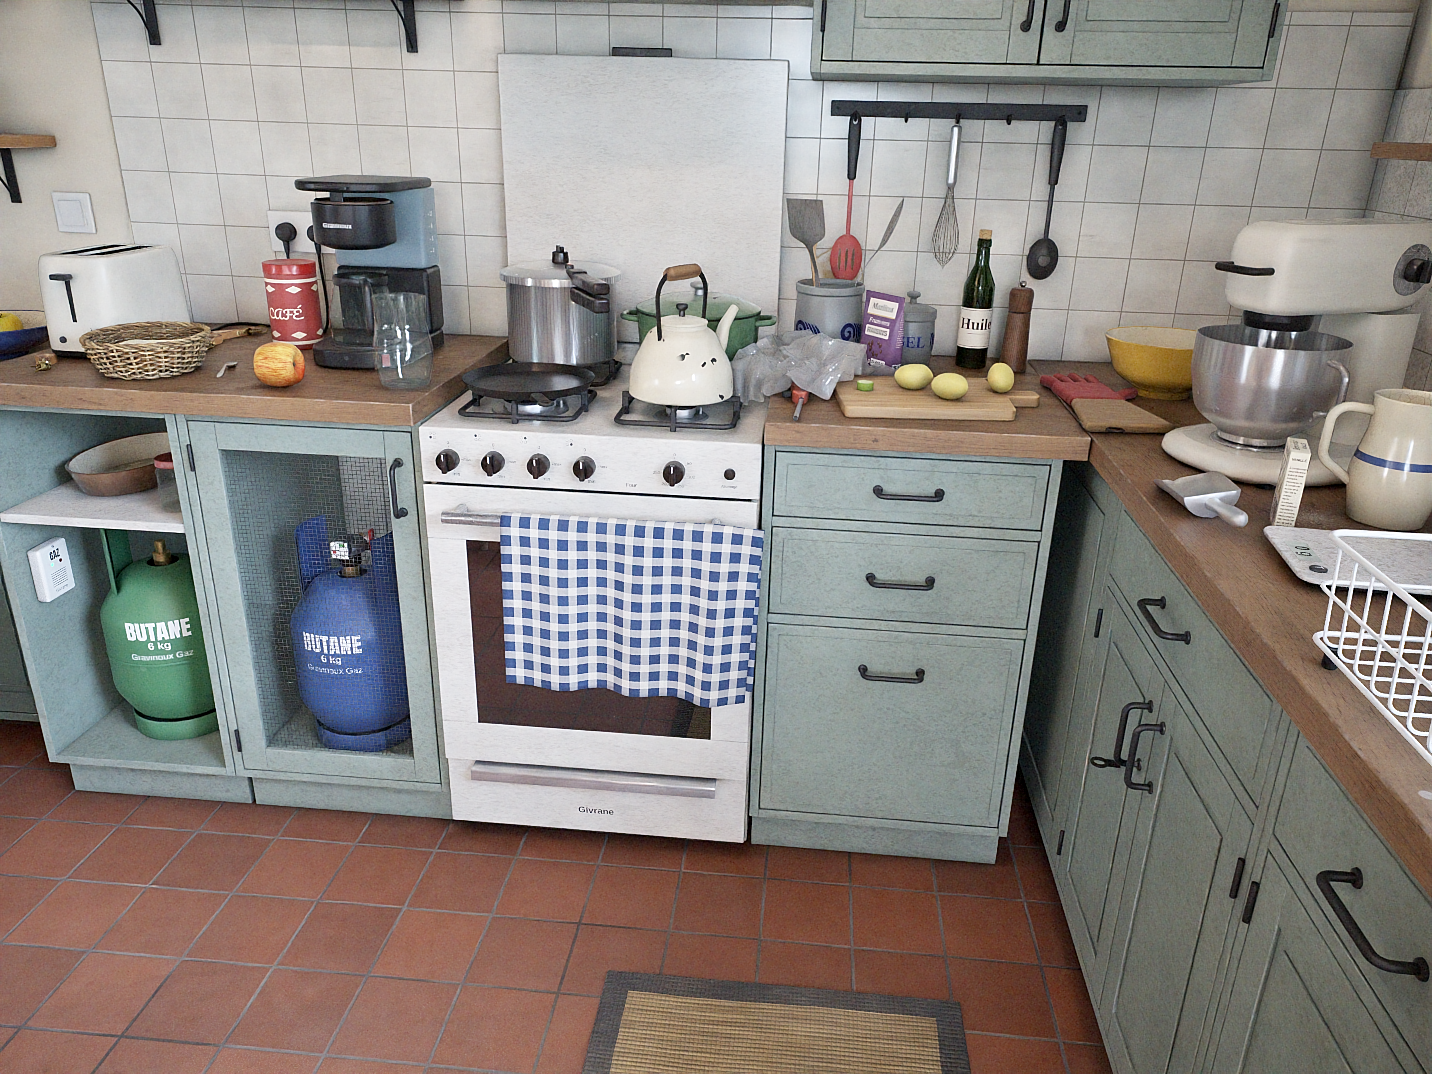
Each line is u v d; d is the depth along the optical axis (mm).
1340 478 1360
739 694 1872
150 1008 1726
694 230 2203
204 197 2308
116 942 1859
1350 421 1554
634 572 1791
